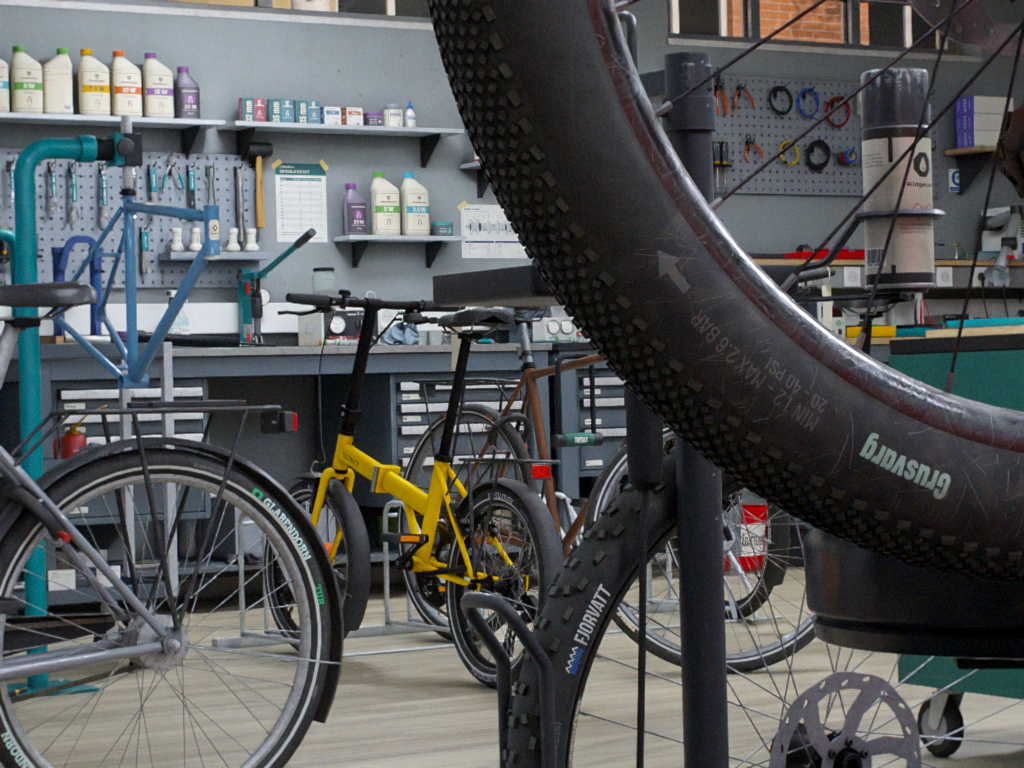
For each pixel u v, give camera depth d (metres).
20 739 3.975
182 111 8.922
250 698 5.962
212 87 9.098
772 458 1.157
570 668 2.209
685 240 1.133
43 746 5.226
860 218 2.306
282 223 9.235
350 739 5.204
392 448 8.697
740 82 10.316
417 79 9.543
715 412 1.145
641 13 10.087
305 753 5.018
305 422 9.272
